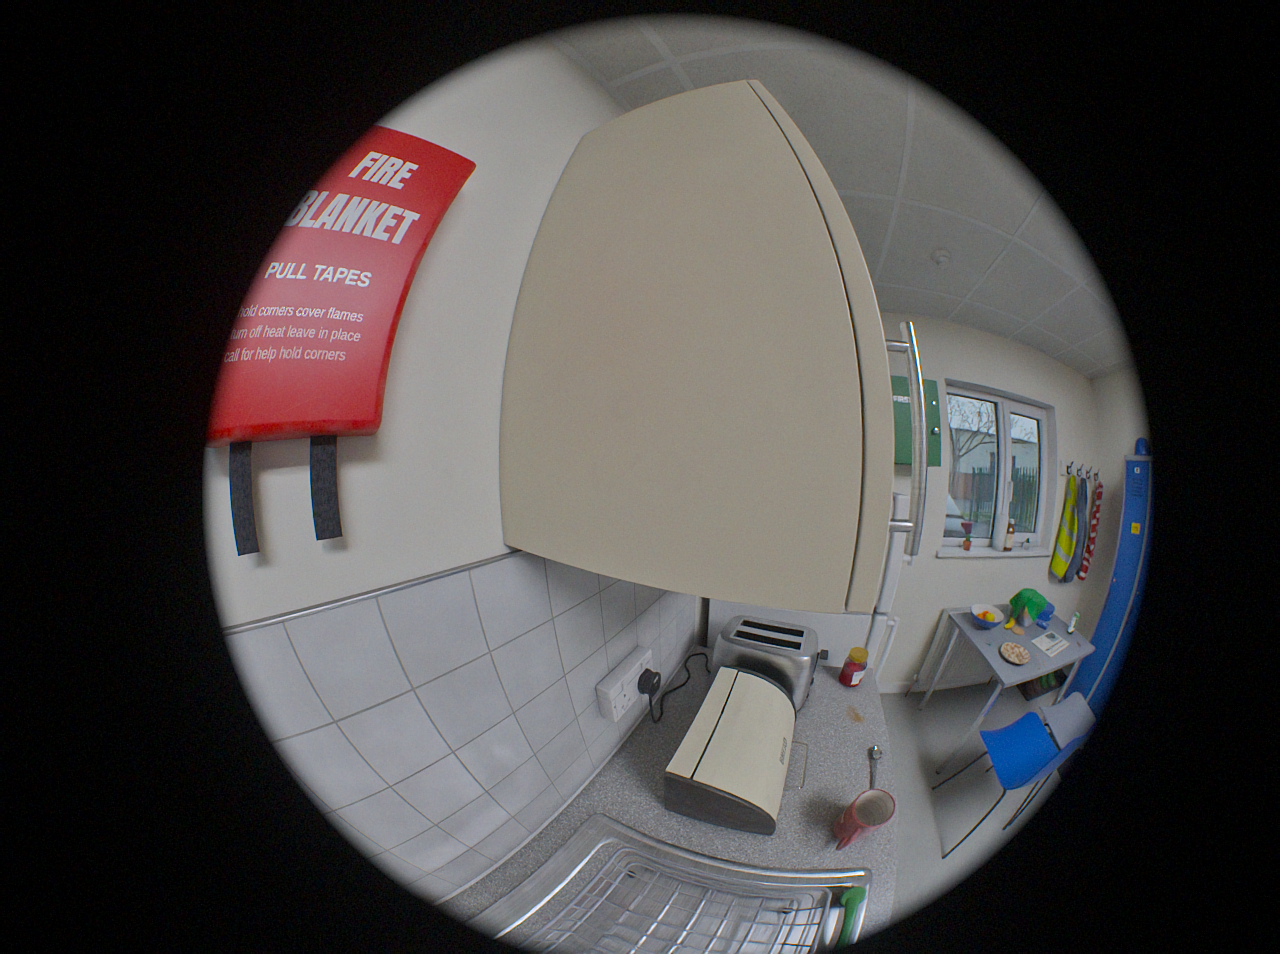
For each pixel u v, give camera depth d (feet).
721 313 0.471
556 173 0.628
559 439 0.668
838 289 0.371
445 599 0.590
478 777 0.485
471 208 0.410
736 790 0.774
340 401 0.241
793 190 0.348
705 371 0.498
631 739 1.491
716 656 1.985
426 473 0.567
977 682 2.869
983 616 2.468
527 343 0.712
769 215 0.389
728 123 0.335
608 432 0.601
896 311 3.468
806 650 1.712
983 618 2.443
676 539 0.556
